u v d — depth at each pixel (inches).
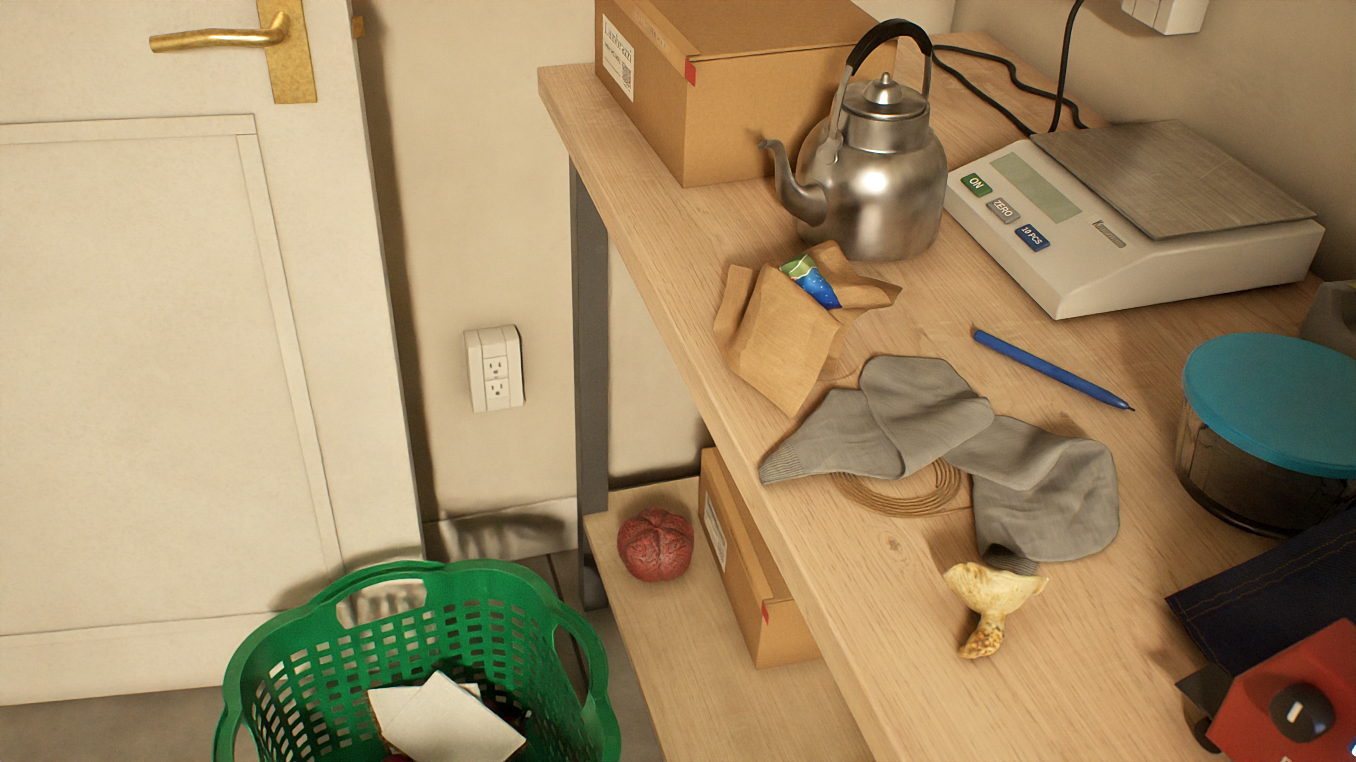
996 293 39.46
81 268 50.00
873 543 29.69
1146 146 42.88
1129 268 37.35
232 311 52.50
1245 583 28.65
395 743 62.13
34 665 64.18
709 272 39.88
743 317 35.71
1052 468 31.96
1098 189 39.95
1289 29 40.69
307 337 53.97
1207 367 30.99
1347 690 21.10
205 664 66.26
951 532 30.11
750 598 58.94
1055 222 39.82
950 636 27.30
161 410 55.15
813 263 35.31
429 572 59.00
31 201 47.79
